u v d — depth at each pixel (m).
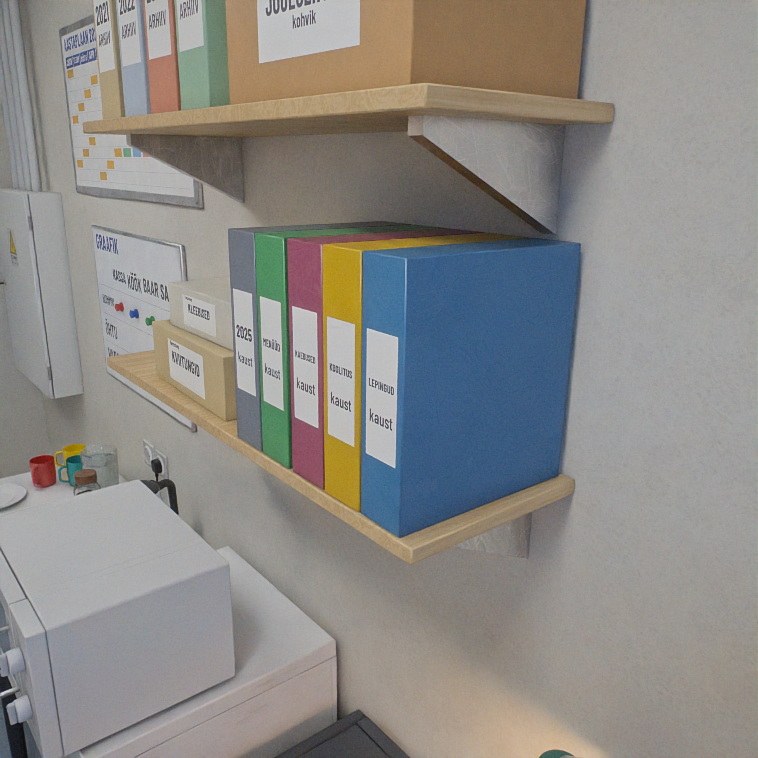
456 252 0.758
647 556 0.893
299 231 0.965
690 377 0.807
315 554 1.566
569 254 0.864
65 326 2.711
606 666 0.976
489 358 0.819
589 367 0.912
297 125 0.974
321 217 1.323
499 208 0.983
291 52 0.810
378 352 0.769
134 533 1.411
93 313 2.537
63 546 1.360
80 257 2.542
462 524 0.833
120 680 1.227
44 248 2.598
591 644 0.990
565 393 0.929
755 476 0.768
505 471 0.890
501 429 0.864
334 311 0.822
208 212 1.684
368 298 0.767
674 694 0.898
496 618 1.136
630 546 0.911
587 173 0.865
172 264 1.876
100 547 1.358
